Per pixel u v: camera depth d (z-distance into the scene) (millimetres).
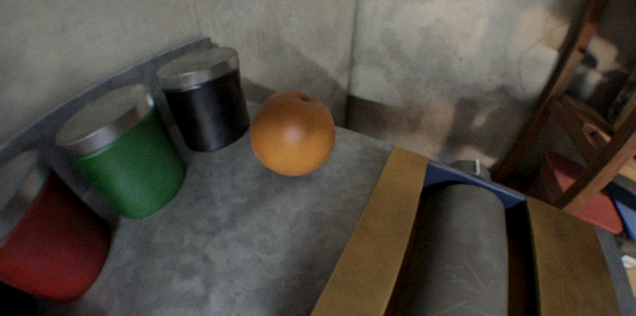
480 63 577
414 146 891
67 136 75
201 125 174
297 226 150
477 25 510
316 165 163
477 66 588
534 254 85
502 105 624
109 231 114
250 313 103
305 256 134
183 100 152
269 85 409
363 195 176
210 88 158
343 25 591
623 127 215
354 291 72
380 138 939
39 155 60
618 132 226
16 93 58
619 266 122
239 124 207
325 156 164
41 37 63
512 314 87
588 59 392
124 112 95
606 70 374
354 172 193
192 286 106
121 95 115
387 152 217
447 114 740
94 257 89
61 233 66
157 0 150
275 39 367
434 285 78
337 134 232
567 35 391
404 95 768
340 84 747
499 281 74
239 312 102
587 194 294
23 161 54
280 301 111
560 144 587
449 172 126
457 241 89
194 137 181
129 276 98
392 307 93
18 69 54
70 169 114
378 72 751
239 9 261
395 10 584
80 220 84
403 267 109
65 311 63
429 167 130
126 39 140
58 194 70
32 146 76
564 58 423
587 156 307
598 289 65
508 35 484
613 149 234
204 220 142
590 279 70
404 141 897
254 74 357
